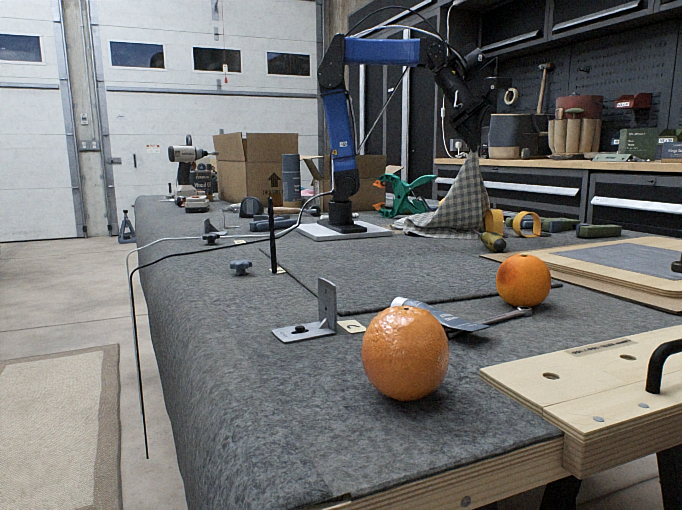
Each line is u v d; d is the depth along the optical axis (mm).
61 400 2073
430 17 3530
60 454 1702
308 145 6920
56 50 5609
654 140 2322
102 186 6101
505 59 3588
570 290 760
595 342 555
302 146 6890
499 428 385
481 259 955
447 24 3461
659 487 1522
